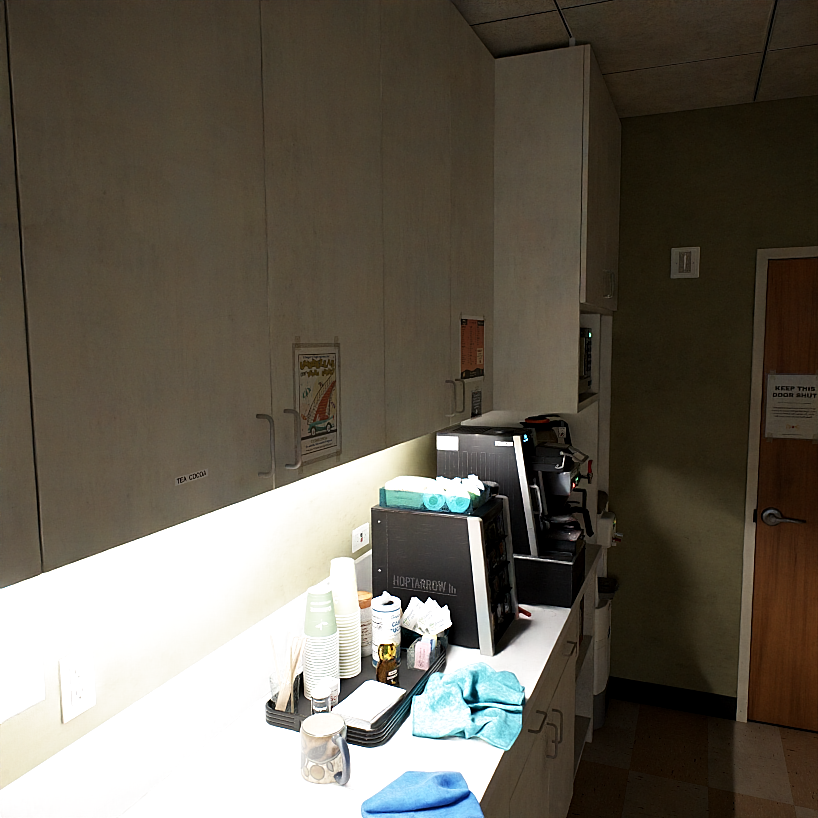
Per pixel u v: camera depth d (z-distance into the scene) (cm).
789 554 318.5
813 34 235.5
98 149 88.2
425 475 284.2
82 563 126.3
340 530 217.8
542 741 204.7
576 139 240.0
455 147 212.2
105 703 132.4
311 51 134.2
